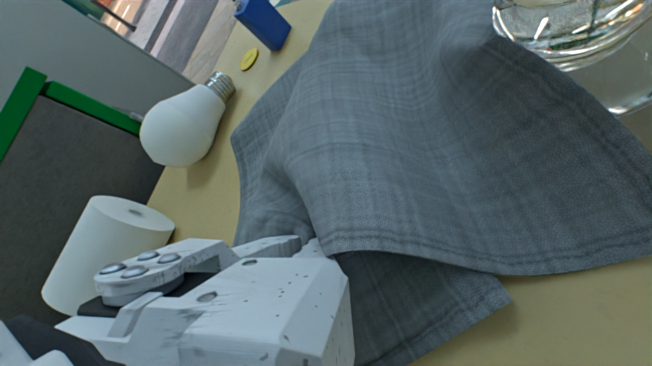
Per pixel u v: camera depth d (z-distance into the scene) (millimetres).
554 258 97
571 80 87
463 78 114
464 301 98
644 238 84
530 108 100
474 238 105
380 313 125
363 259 139
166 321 59
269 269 78
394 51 169
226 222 223
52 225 310
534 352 93
